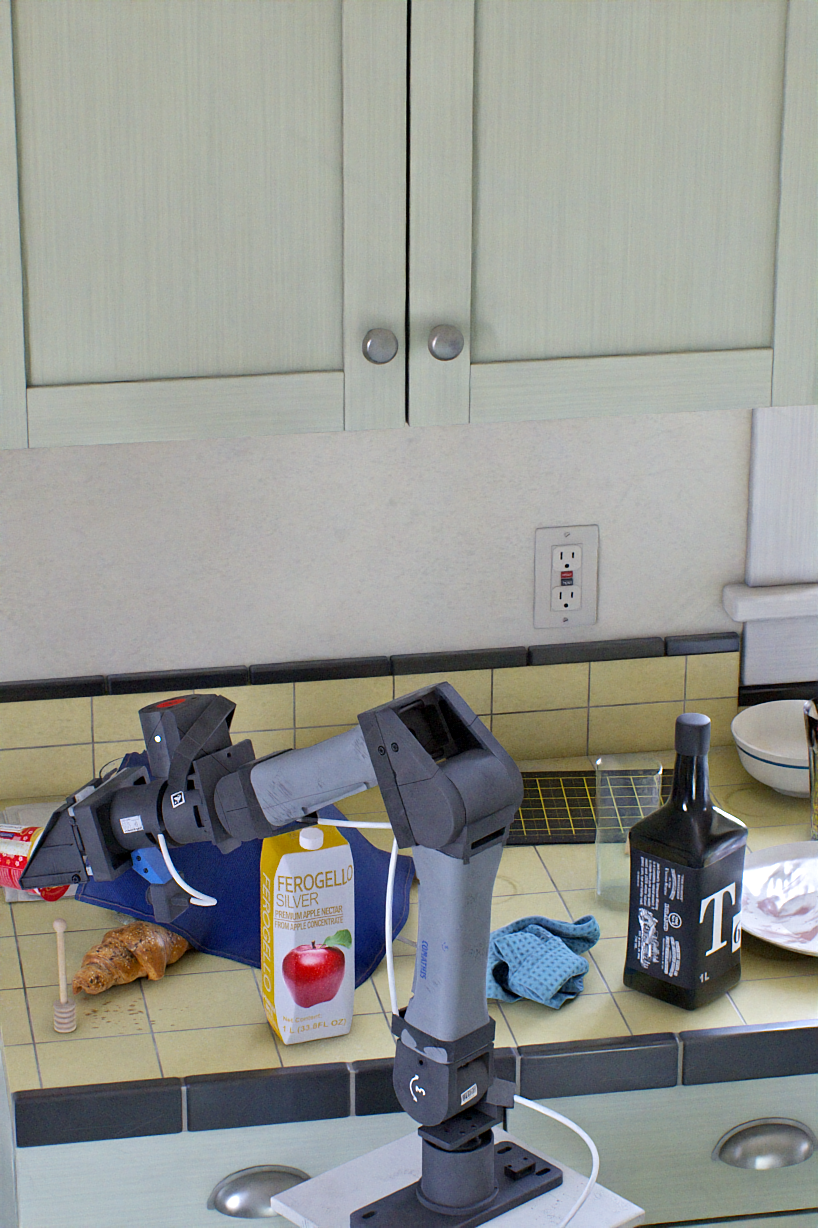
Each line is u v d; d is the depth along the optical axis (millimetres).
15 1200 2946
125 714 3447
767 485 3485
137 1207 2950
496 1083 2748
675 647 3536
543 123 2991
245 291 2995
